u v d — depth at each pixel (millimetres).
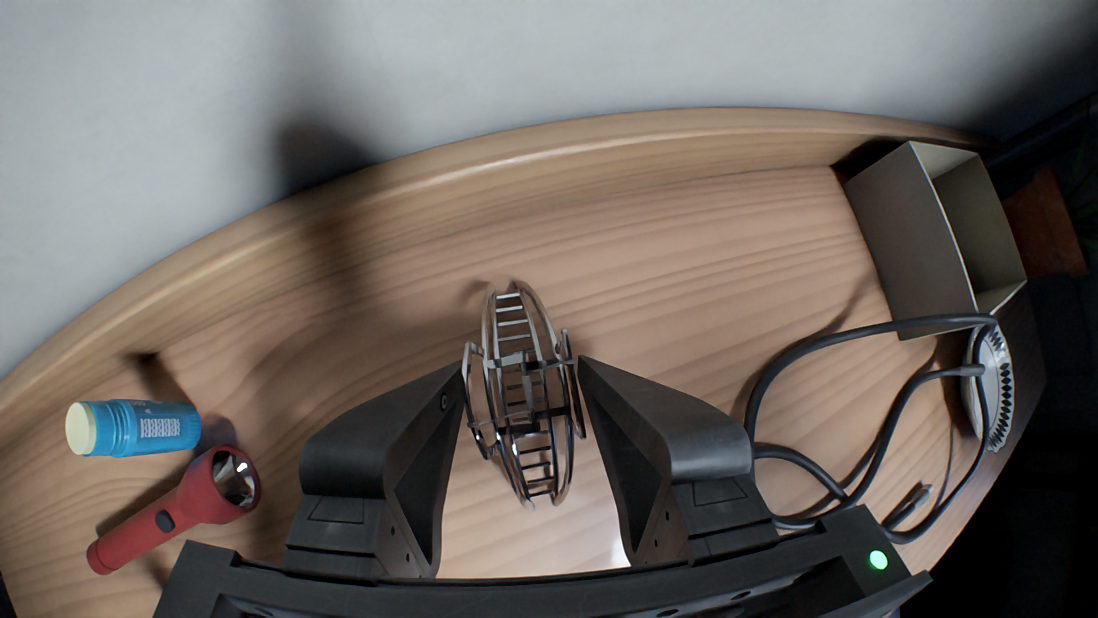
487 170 136
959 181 242
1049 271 225
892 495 213
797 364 207
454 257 176
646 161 170
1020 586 878
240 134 81
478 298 176
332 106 92
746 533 65
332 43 71
